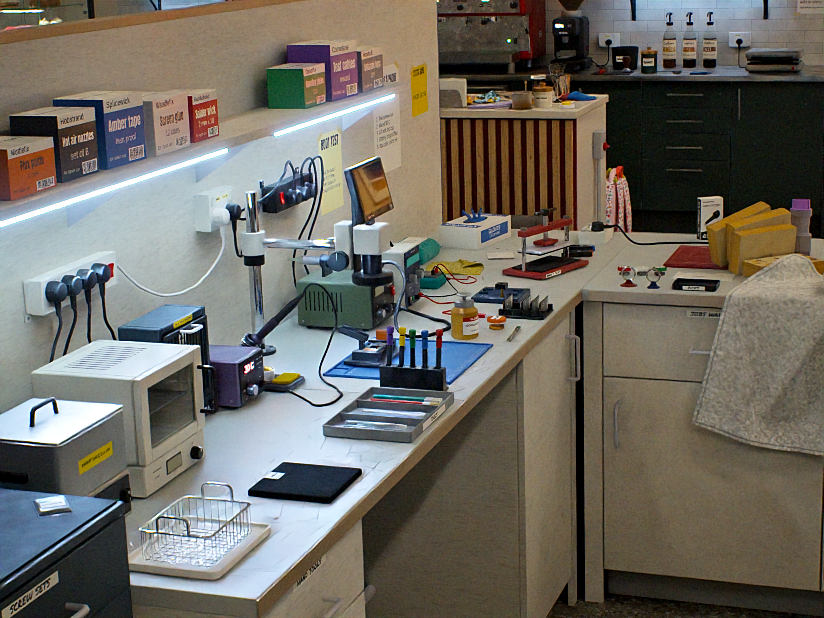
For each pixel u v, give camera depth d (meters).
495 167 7.344
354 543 2.654
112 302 3.032
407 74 4.542
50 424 2.435
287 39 3.741
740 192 8.827
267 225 3.686
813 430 3.921
